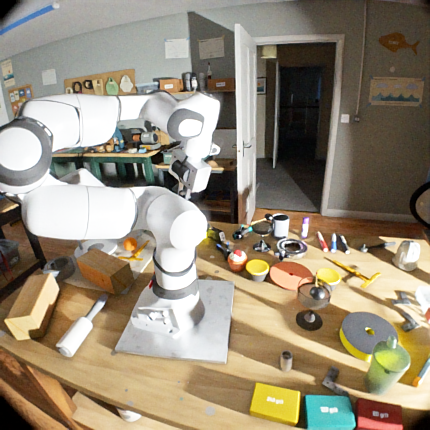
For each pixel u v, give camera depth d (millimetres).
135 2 2213
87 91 3344
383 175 2824
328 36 2402
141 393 546
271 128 5800
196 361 623
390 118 2565
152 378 581
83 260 890
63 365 603
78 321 680
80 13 2283
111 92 3218
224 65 2801
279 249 1027
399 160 2708
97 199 474
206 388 557
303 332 688
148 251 1091
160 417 499
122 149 3031
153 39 2870
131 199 532
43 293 742
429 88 2332
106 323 738
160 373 593
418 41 2182
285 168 5233
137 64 3045
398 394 498
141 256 1058
